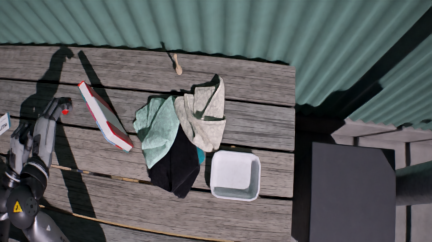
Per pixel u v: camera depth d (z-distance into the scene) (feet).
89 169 2.961
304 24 2.573
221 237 2.847
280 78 3.185
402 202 3.653
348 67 3.172
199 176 2.966
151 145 2.795
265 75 3.190
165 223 2.866
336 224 3.372
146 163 2.841
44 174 1.783
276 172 2.982
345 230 3.356
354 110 4.444
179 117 2.908
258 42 3.022
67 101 2.132
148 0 2.518
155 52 3.232
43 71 3.184
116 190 2.923
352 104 4.350
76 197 2.897
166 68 3.195
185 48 3.272
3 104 3.096
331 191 3.453
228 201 2.919
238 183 2.950
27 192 1.610
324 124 5.171
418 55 2.691
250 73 3.192
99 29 3.039
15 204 1.526
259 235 2.854
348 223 3.373
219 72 3.190
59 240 1.795
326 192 3.451
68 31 3.022
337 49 2.888
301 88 4.060
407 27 2.287
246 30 2.855
